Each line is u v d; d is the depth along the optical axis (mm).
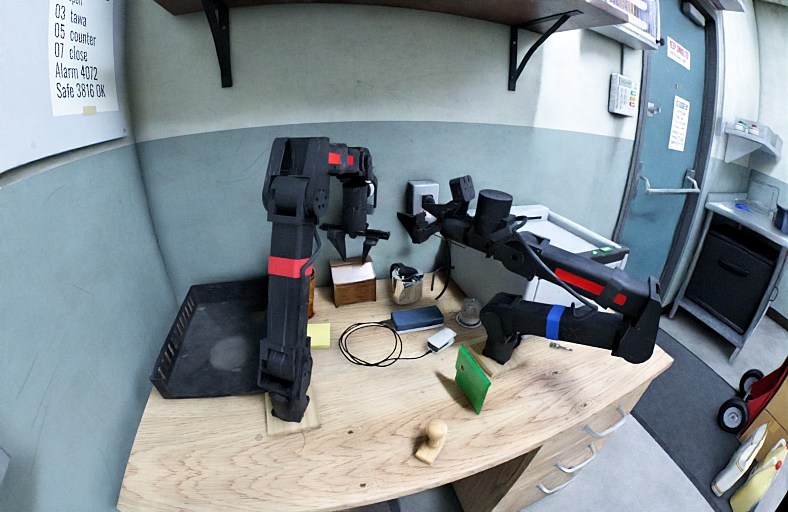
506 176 887
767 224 966
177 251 748
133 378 504
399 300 787
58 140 329
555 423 443
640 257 1389
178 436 423
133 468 347
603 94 847
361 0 581
